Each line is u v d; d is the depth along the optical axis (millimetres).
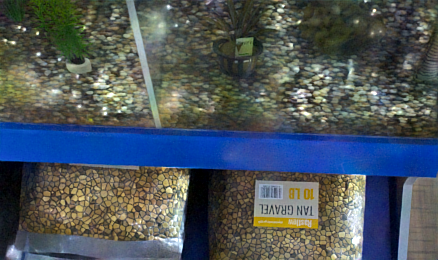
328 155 903
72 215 940
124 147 911
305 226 1032
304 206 1042
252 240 1033
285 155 907
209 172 1148
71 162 934
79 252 992
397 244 1123
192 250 1125
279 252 1025
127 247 993
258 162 917
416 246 1169
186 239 1131
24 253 1127
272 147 899
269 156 909
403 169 913
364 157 903
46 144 914
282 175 1059
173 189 963
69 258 998
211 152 910
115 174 958
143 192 951
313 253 1020
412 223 1182
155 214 948
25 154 928
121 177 957
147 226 946
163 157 920
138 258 1045
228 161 919
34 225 947
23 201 960
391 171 916
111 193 947
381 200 1148
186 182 988
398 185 1206
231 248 1036
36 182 953
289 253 1023
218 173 1081
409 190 1050
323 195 1045
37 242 994
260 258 1025
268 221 1039
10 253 1092
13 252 1095
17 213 1110
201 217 1143
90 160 930
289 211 1041
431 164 905
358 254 1036
